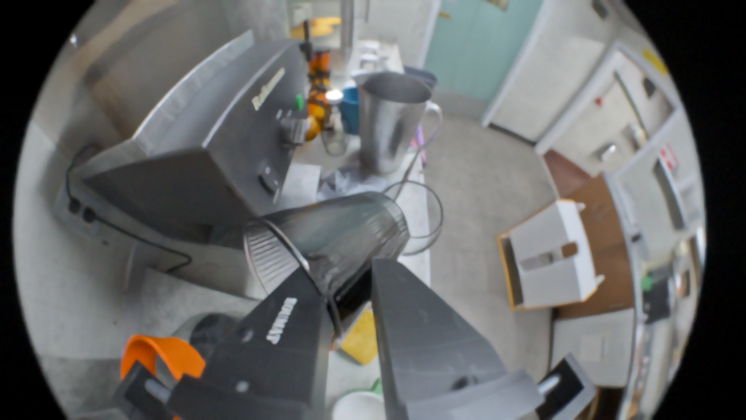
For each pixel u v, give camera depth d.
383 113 0.285
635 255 0.371
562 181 1.754
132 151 0.068
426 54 1.301
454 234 1.316
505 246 1.308
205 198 0.137
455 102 1.747
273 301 0.066
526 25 0.639
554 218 0.761
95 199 0.118
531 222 0.954
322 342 0.057
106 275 0.160
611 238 0.580
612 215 0.573
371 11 0.941
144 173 0.094
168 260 0.331
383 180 0.408
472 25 0.891
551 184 1.678
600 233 0.693
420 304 0.066
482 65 1.239
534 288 0.908
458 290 1.167
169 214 0.179
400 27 1.058
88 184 0.086
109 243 0.176
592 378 0.395
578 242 0.651
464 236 1.315
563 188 1.700
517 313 1.106
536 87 1.154
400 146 0.361
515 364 0.950
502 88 1.368
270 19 0.208
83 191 0.086
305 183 0.390
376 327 0.077
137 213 0.185
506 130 1.843
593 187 0.752
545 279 0.821
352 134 0.484
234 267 0.345
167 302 0.235
